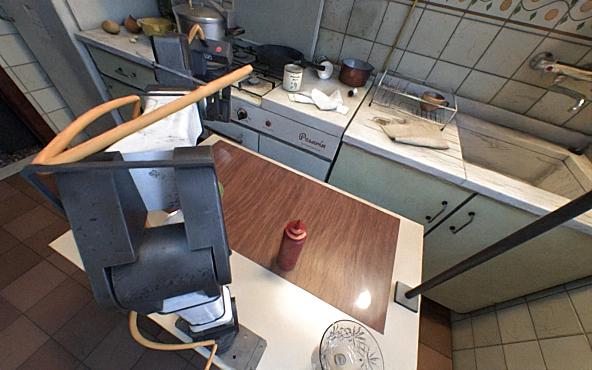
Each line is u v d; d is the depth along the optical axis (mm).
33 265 1122
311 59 1155
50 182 1474
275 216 688
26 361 884
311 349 467
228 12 803
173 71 321
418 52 972
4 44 1219
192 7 808
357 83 998
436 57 956
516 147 941
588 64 780
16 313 982
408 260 648
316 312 517
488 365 915
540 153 921
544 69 761
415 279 610
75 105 1504
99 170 130
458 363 1056
